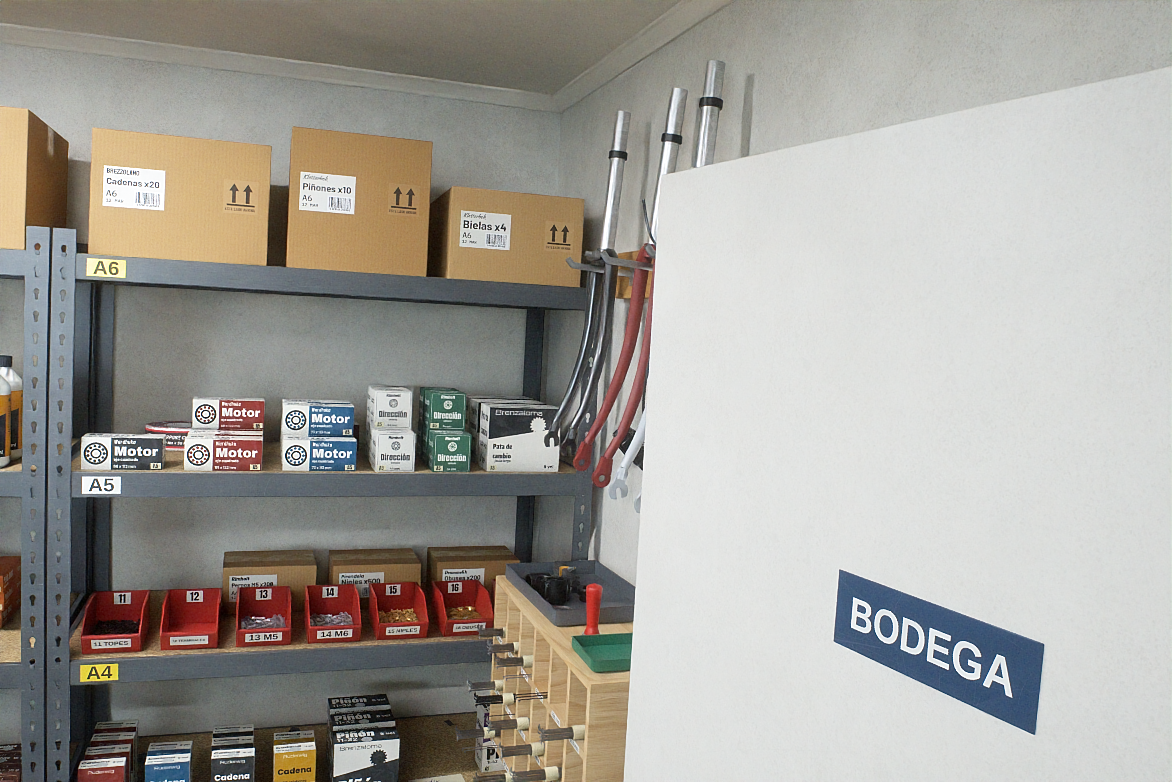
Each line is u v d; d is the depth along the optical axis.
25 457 1.581
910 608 0.793
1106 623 0.636
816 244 0.913
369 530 2.248
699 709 1.074
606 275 1.710
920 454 0.790
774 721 0.954
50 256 1.579
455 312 2.274
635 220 1.829
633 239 1.836
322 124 2.138
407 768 2.025
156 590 2.075
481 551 2.201
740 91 1.434
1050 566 0.677
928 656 0.773
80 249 1.978
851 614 0.856
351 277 1.739
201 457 1.698
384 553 2.129
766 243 0.983
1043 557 0.682
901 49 1.066
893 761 0.808
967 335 0.749
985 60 0.938
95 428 2.016
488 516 2.342
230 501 2.138
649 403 1.188
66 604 1.620
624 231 1.884
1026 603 0.694
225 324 2.104
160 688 2.118
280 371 2.151
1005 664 0.706
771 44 1.348
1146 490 0.614
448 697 2.346
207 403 1.839
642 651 1.191
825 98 1.212
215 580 2.140
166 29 1.884
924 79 1.027
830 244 0.895
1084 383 0.656
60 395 1.591
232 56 2.039
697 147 1.386
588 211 2.099
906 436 0.804
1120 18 0.785
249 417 1.870
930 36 1.019
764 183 0.987
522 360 2.339
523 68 2.052
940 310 0.774
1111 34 0.793
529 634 1.653
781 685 0.945
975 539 0.737
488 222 1.845
